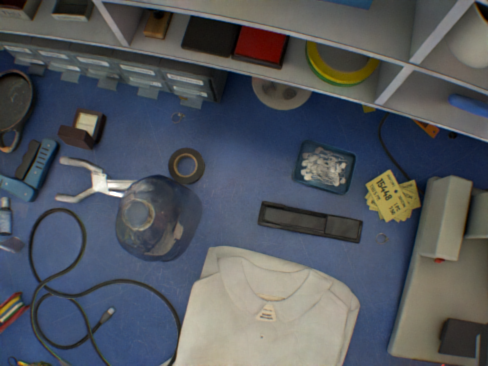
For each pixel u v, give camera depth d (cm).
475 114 62.1
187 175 81.8
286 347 79.0
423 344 76.0
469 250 77.8
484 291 76.9
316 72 64.0
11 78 83.6
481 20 39.1
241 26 65.4
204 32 65.5
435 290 77.0
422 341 76.0
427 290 77.0
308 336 79.1
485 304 76.7
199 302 79.0
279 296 80.3
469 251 77.8
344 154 83.7
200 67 71.5
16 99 84.0
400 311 78.0
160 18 64.0
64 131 76.7
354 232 77.4
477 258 77.6
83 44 72.0
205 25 65.6
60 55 74.2
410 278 78.0
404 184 81.3
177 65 71.5
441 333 75.7
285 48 63.9
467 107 61.3
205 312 78.7
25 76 81.4
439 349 68.5
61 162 82.1
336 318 78.6
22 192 80.9
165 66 71.5
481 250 77.8
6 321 79.9
